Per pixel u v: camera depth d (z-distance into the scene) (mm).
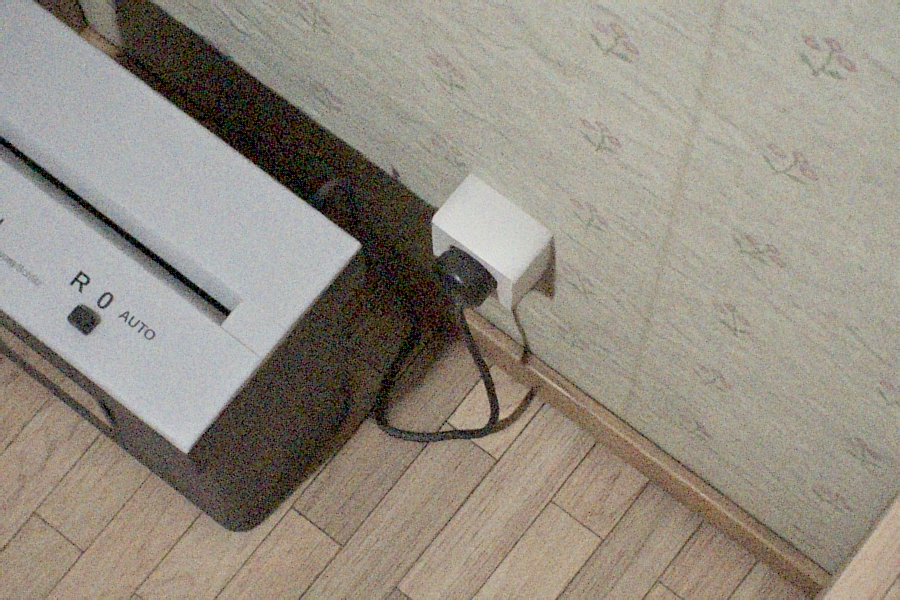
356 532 1785
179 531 1787
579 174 1356
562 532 1783
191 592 1773
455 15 1276
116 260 1448
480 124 1401
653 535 1781
